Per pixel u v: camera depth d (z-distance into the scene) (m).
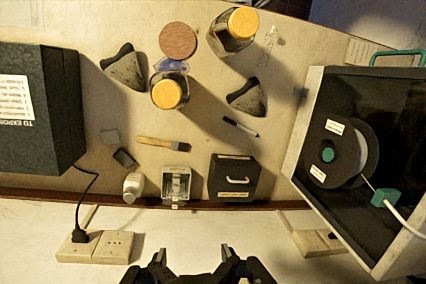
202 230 0.575
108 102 0.528
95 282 0.377
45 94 0.357
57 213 0.533
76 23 0.440
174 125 0.582
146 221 0.573
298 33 0.524
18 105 0.355
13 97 0.348
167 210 0.636
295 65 0.559
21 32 0.426
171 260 0.462
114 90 0.518
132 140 0.581
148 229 0.545
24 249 0.410
